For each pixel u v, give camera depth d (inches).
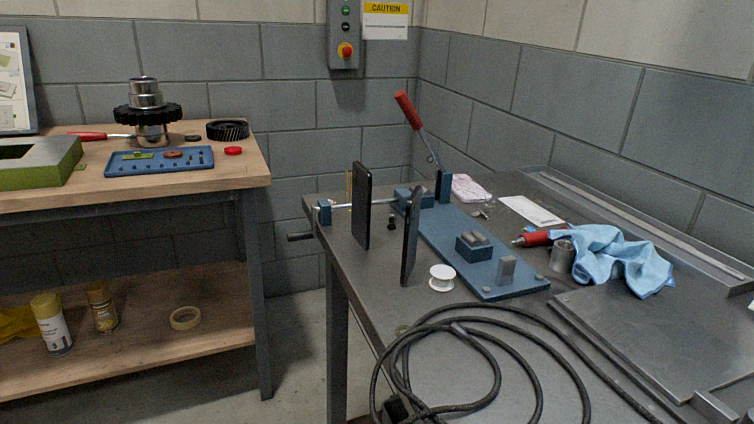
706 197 32.90
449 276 25.97
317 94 69.00
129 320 58.63
